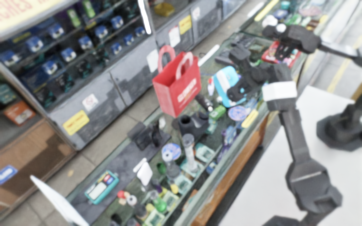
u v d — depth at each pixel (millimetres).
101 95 2215
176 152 1078
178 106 1189
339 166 1038
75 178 2171
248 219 955
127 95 2487
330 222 908
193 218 912
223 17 3367
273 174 1059
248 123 1131
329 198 550
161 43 2629
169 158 892
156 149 1094
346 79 2453
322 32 1507
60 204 808
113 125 2518
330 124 1097
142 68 2497
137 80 2512
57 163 2169
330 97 1284
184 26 2823
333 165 1044
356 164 1034
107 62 2103
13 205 1992
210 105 1184
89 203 971
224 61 1403
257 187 1032
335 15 1615
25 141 1838
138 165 1054
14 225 1976
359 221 903
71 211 869
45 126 1921
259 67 609
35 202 2075
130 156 1091
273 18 1575
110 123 2542
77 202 979
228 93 682
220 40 3219
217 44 3171
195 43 3116
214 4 3100
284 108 570
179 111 1218
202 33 3160
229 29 3356
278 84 567
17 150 1819
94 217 933
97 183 996
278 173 1058
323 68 2602
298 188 574
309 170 577
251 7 3657
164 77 1168
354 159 1049
